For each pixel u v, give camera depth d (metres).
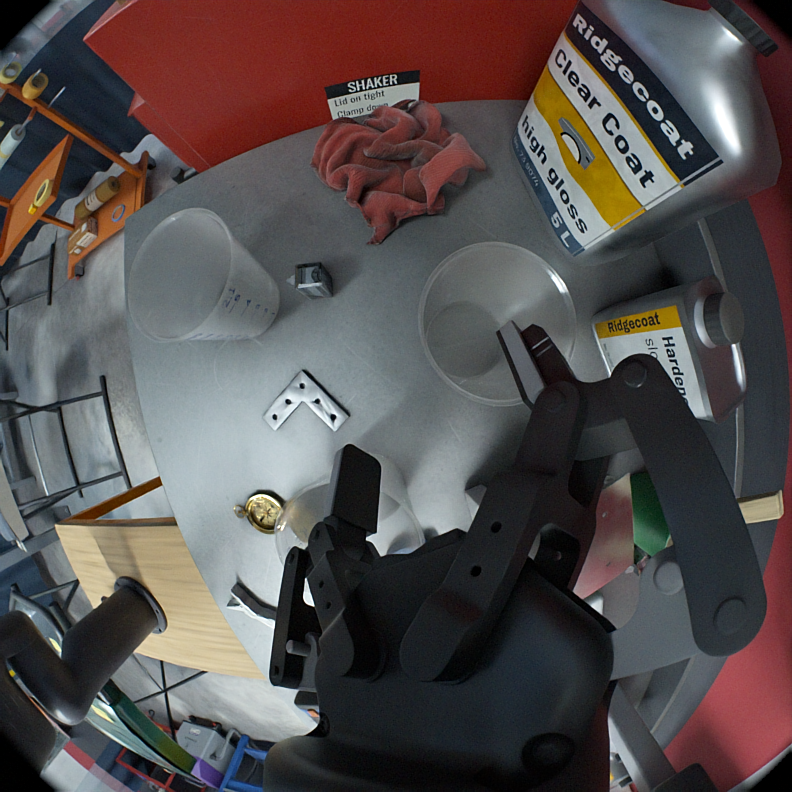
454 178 0.231
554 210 0.244
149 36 0.083
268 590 0.307
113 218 1.029
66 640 0.180
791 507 0.143
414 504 0.299
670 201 0.130
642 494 0.259
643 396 0.051
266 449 0.295
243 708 1.365
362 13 0.148
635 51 0.070
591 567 0.202
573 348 0.289
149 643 0.377
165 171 1.136
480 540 0.057
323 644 0.064
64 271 1.164
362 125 0.263
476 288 0.285
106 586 0.368
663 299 0.181
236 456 0.296
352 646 0.058
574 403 0.064
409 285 0.285
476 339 0.288
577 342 0.288
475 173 0.277
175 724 1.437
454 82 0.269
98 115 0.621
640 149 0.120
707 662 0.215
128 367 1.206
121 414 1.220
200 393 0.292
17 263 1.144
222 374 0.291
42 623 0.931
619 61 0.085
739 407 0.212
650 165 0.122
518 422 0.293
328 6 0.131
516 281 0.284
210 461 0.297
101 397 1.216
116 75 0.482
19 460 1.251
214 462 0.297
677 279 0.261
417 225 0.281
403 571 0.073
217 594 0.308
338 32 0.168
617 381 0.057
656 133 0.101
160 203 0.276
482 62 0.234
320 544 0.107
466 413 0.293
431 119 0.234
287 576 0.111
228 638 0.369
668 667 0.285
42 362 1.202
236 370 0.290
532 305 0.286
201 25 0.103
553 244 0.282
